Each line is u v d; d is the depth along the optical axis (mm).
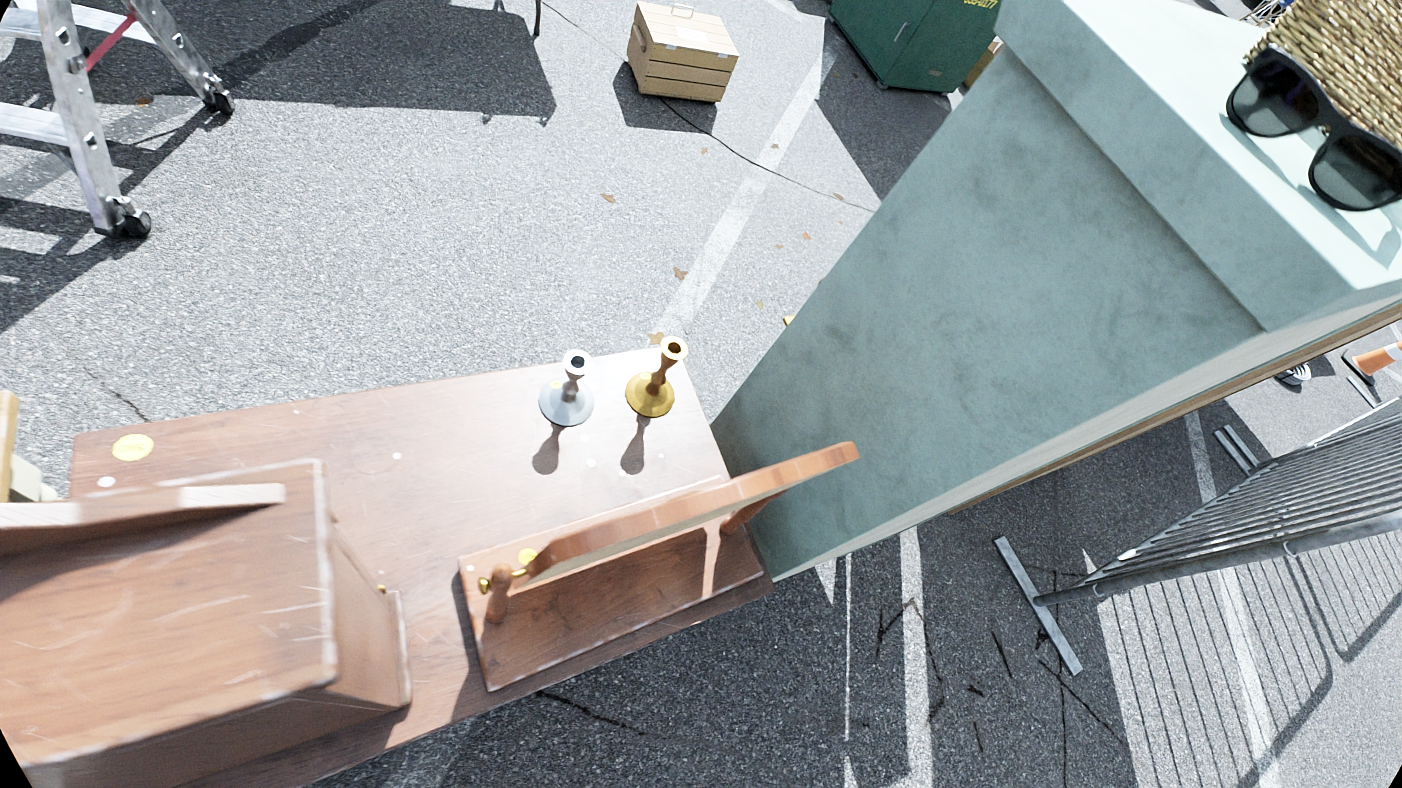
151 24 1604
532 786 1318
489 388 892
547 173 2355
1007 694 1850
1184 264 444
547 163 2385
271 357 1610
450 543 760
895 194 683
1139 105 434
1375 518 1281
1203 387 870
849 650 1747
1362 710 2362
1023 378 577
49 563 284
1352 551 2921
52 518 274
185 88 1970
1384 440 2199
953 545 2084
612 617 750
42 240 1560
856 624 1798
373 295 1814
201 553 307
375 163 2083
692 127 2863
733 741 1509
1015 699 1851
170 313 1578
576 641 721
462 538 768
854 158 3238
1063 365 539
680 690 1530
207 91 1898
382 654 559
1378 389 4056
